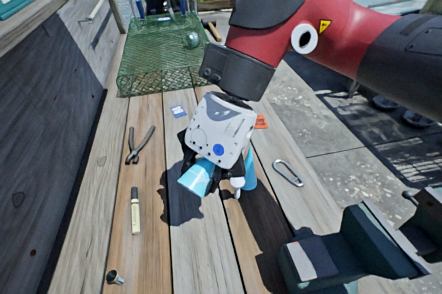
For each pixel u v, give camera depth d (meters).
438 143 1.816
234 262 0.448
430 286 1.152
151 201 0.559
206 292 0.414
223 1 4.619
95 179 0.619
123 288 0.427
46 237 0.475
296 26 0.260
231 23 0.271
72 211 0.551
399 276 0.295
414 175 1.616
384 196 1.508
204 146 0.351
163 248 0.475
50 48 0.624
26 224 0.431
